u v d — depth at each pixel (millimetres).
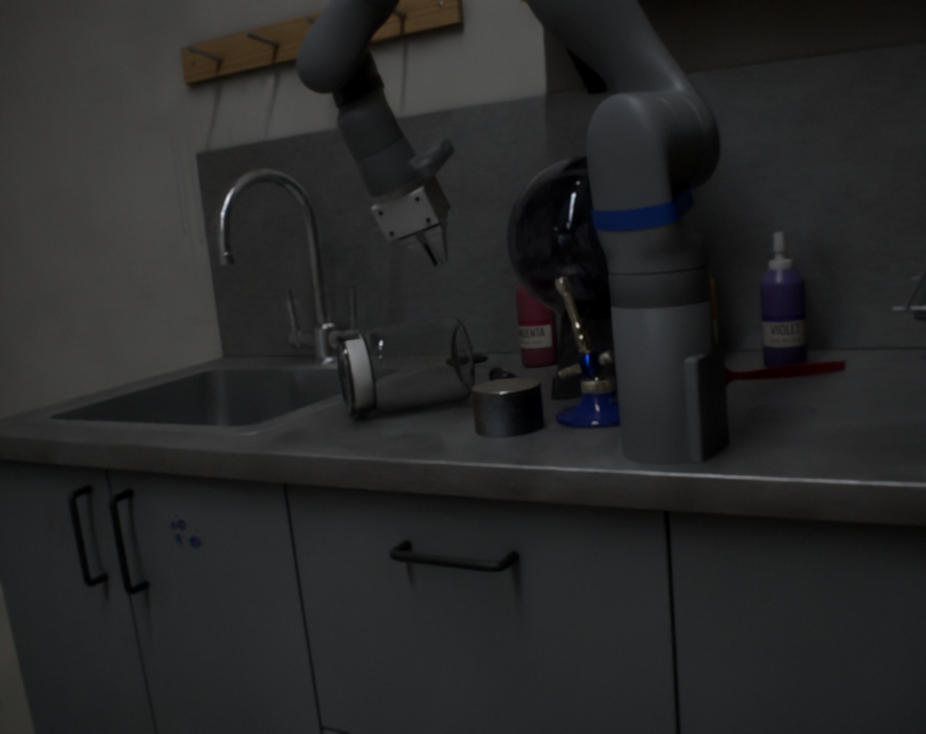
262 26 1670
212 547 1184
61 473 1311
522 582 967
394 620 1060
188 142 1830
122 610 1303
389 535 1040
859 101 1229
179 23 1786
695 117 828
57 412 1447
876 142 1229
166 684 1288
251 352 1844
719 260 1365
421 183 1192
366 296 1684
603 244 871
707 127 834
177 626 1250
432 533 1010
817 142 1266
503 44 1470
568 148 1446
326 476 1027
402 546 1015
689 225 1377
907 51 1187
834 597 811
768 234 1324
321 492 1076
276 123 1716
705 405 853
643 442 868
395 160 1154
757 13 1276
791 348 1202
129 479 1239
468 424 1097
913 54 1184
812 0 1238
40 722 1475
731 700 877
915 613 778
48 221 2082
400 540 1034
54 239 2083
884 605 790
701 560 866
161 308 1953
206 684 1245
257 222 1774
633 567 902
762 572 839
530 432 1023
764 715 863
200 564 1202
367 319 1692
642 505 851
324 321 1660
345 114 1139
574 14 880
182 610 1238
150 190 1905
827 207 1277
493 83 1492
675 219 814
